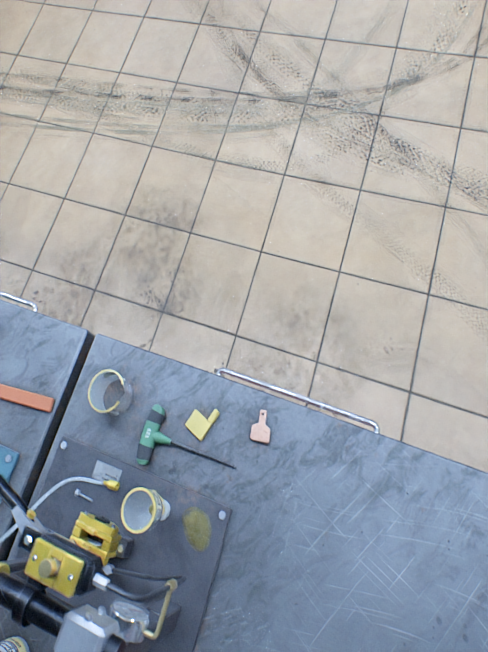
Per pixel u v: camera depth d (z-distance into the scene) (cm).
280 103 208.6
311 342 170.2
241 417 75.2
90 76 236.0
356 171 190.2
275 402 75.0
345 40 213.3
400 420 156.0
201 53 227.2
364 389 161.4
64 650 40.4
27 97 239.0
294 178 194.6
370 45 210.0
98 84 233.1
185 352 178.1
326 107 203.5
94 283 195.8
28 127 232.3
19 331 88.3
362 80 204.3
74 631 40.7
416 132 190.8
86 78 236.0
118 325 187.3
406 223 178.7
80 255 201.7
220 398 76.9
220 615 66.7
